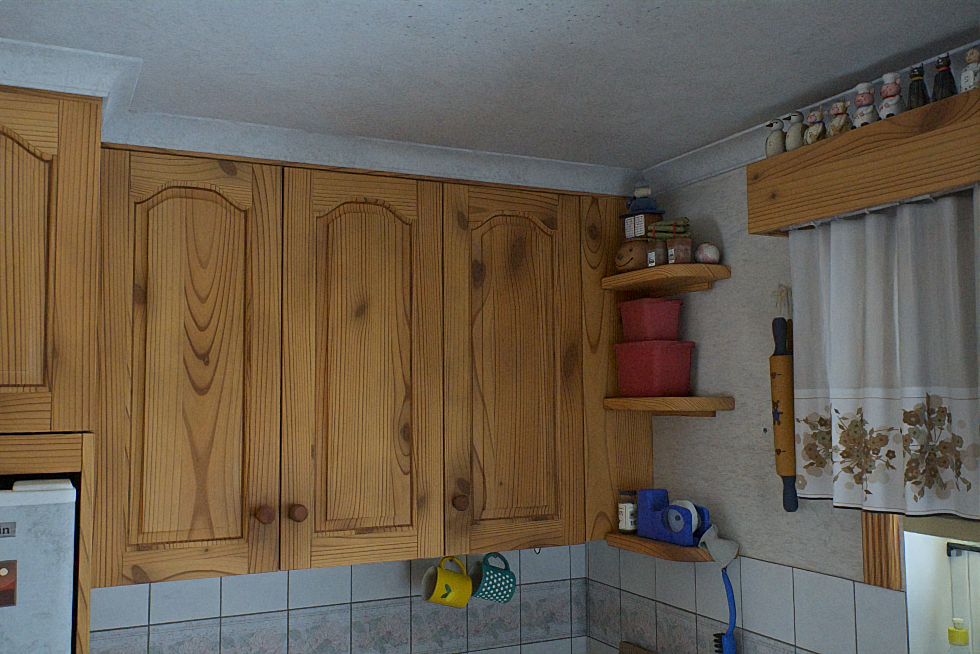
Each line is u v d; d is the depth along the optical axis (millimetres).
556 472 2183
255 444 1877
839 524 1761
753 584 1959
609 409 2211
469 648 2396
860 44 1476
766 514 1937
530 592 2483
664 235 2081
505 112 1807
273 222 1925
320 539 1921
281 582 2200
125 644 2045
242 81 1620
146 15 1341
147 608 2069
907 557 1628
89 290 1499
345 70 1569
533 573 2491
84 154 1511
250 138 1897
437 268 2079
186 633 2101
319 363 1958
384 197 2036
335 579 2257
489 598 2194
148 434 1791
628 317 2200
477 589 2234
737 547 1995
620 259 2183
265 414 1890
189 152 1862
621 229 2303
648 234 2120
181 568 1800
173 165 1847
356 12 1335
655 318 2133
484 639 2416
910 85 1469
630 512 2174
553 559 2520
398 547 1993
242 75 1590
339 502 1944
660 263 2081
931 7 1339
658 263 2083
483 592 2175
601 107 1781
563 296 2216
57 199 1489
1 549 1351
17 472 1438
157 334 1811
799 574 1842
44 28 1386
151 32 1403
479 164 2122
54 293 1478
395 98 1717
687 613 2154
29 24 1372
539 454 2158
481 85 1650
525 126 1901
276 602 2192
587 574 2549
